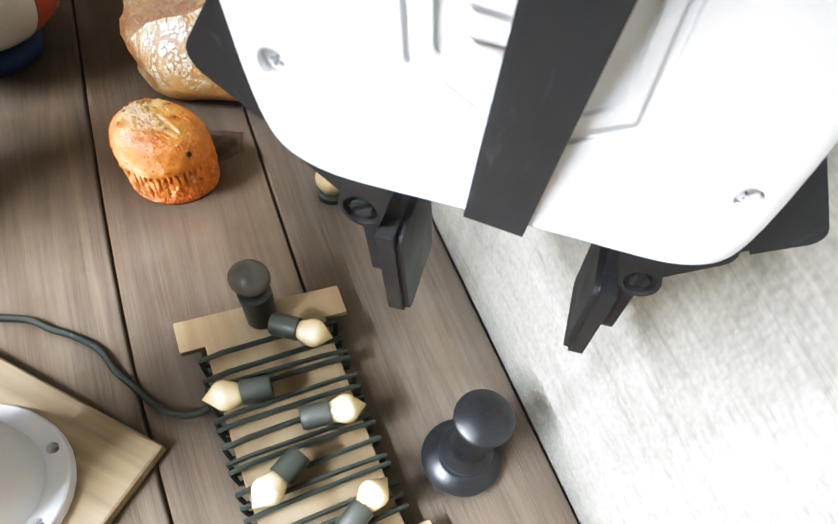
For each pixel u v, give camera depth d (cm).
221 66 8.6
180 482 32.7
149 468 31.8
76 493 29.1
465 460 36.2
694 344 24.5
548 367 38.9
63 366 32.3
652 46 5.4
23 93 38.6
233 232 41.2
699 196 7.7
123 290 35.9
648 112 6.4
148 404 33.3
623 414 32.1
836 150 15.2
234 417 33.9
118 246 37.0
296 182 45.4
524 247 36.0
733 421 23.9
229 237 40.9
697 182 7.4
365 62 6.2
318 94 6.9
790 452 21.4
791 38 5.0
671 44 5.4
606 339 31.0
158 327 35.9
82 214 36.8
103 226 37.1
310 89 6.8
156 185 37.5
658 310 26.0
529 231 34.6
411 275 14.5
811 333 18.6
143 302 36.1
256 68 6.6
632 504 34.7
